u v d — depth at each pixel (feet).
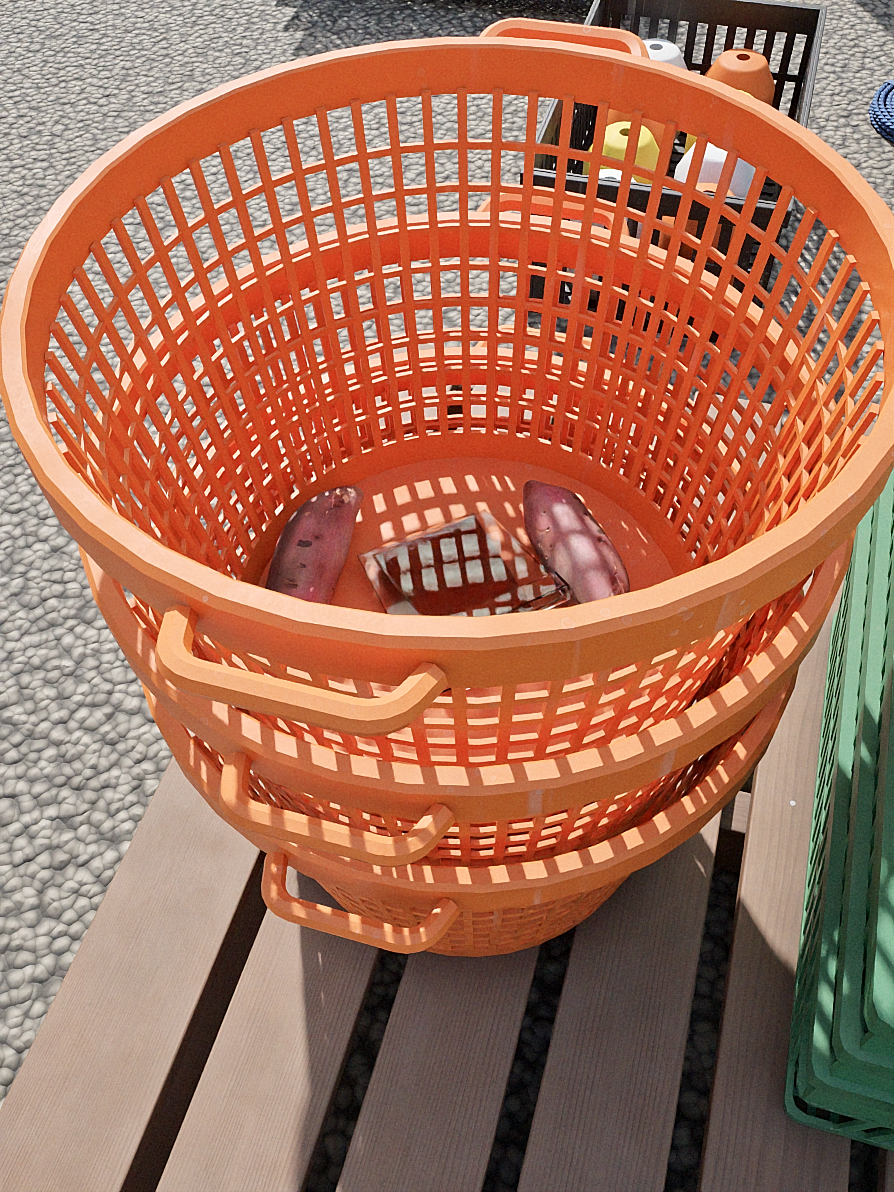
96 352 2.228
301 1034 3.214
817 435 2.250
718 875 3.973
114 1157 3.033
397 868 2.278
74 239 2.166
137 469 2.537
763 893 3.427
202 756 2.448
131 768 4.301
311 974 3.318
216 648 1.996
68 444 1.975
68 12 8.019
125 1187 3.017
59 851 4.102
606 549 2.818
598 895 2.977
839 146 6.712
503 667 1.551
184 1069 3.552
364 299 5.971
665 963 3.307
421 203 6.484
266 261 2.761
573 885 2.305
